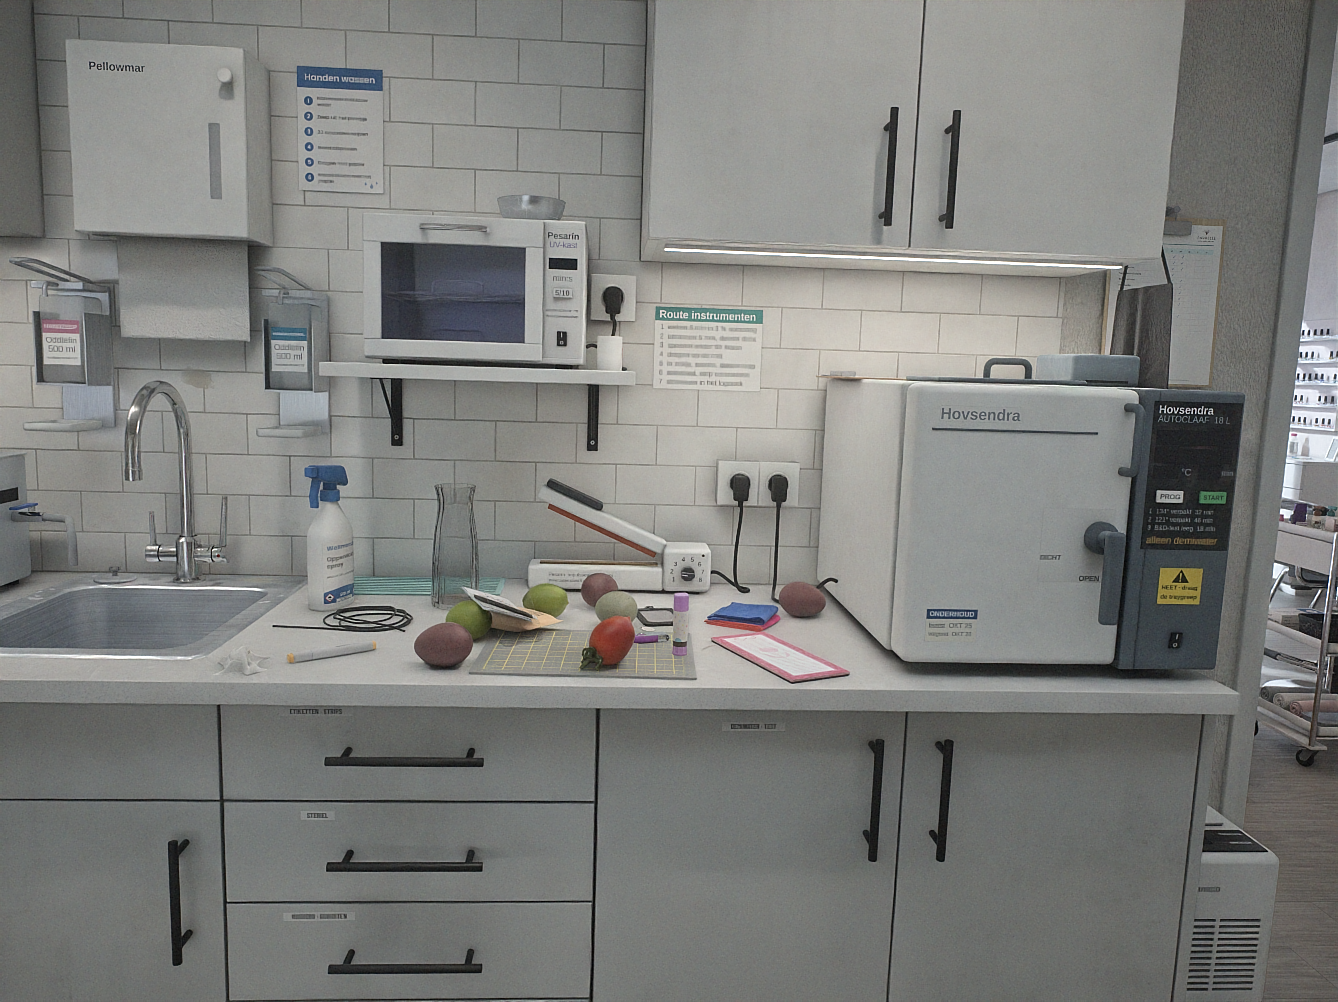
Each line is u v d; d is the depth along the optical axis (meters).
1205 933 1.724
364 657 1.335
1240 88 1.805
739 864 1.333
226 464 1.781
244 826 1.284
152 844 1.280
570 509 1.746
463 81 1.715
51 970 1.295
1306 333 6.553
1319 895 2.531
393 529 1.815
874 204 1.469
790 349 1.813
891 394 1.390
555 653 1.369
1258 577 1.923
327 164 1.718
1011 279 1.820
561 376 1.557
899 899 1.354
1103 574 1.270
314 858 1.296
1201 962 1.728
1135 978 1.392
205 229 1.605
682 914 1.338
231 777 1.274
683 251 1.609
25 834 1.268
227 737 1.267
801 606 1.603
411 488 1.806
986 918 1.366
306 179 1.719
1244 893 1.715
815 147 1.452
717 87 1.432
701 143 1.442
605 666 1.317
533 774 1.298
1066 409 1.280
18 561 1.659
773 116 1.442
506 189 1.744
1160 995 1.398
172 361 1.750
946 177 1.469
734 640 1.455
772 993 1.362
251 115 1.612
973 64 1.449
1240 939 1.730
